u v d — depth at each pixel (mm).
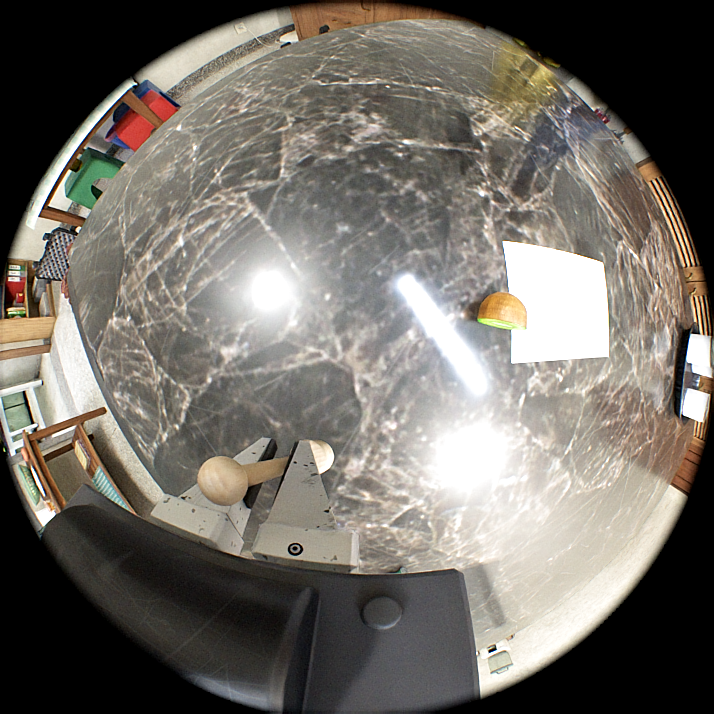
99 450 1147
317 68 217
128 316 279
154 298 274
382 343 270
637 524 298
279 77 221
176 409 291
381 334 269
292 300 268
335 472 290
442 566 307
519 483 284
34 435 458
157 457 304
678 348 235
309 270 264
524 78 186
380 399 277
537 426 273
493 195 242
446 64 202
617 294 243
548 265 248
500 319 212
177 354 282
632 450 271
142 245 266
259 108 233
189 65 576
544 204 237
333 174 248
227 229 261
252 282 267
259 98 230
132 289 274
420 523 295
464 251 254
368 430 282
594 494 284
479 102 216
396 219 253
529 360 264
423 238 254
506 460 280
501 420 274
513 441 277
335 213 255
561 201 233
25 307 685
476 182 241
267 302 270
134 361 287
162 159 246
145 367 287
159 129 235
